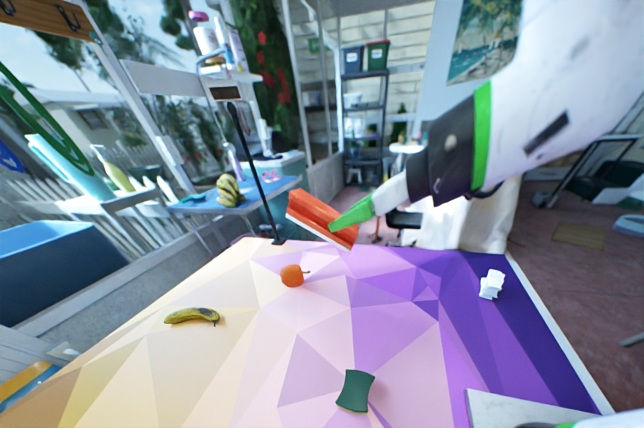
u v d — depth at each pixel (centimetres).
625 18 13.0
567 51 14.7
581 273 171.0
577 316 137.3
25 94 60.3
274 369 41.3
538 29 15.2
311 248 79.6
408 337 45.3
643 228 203.3
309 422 33.7
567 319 135.9
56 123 66.3
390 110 395.6
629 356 114.1
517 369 38.3
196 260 128.4
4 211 146.5
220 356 44.5
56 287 80.4
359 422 33.3
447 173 22.4
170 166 106.6
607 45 13.9
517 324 46.2
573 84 15.5
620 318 134.0
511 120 17.9
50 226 96.8
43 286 77.2
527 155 19.5
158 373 42.2
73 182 85.1
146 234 148.5
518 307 50.0
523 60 16.7
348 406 32.6
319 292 59.0
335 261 71.2
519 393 35.1
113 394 39.4
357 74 299.0
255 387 38.7
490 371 38.4
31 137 72.5
